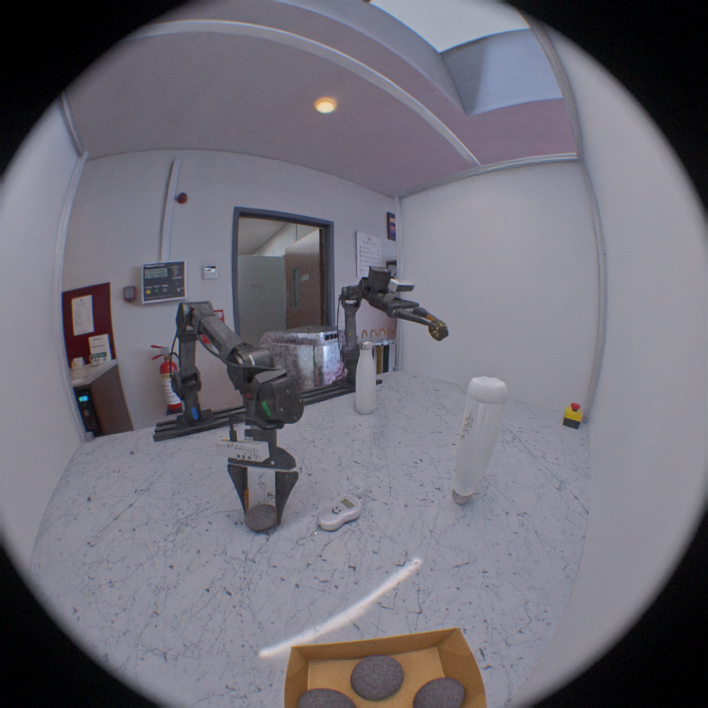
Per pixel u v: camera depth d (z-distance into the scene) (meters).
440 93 0.783
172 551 0.232
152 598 0.131
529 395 0.784
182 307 0.454
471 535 0.291
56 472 0.231
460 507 0.361
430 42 0.591
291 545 0.300
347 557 0.281
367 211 2.503
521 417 0.680
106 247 1.023
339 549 0.296
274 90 0.795
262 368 0.360
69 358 0.951
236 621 0.150
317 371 1.679
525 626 0.096
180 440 0.578
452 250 0.975
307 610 0.187
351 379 1.045
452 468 0.482
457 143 0.586
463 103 0.913
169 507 0.326
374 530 0.334
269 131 1.256
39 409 0.225
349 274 2.517
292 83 0.755
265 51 0.423
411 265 1.189
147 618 0.093
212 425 0.663
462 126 1.088
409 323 1.274
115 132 0.517
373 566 0.262
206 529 0.301
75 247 0.816
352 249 2.478
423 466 0.503
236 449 0.310
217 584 0.201
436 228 1.013
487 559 0.235
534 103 0.519
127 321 1.281
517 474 0.414
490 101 0.748
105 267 1.062
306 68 0.630
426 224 1.053
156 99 0.468
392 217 2.751
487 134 1.089
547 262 0.634
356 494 0.414
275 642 0.132
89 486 0.280
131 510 0.280
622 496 0.127
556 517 0.259
